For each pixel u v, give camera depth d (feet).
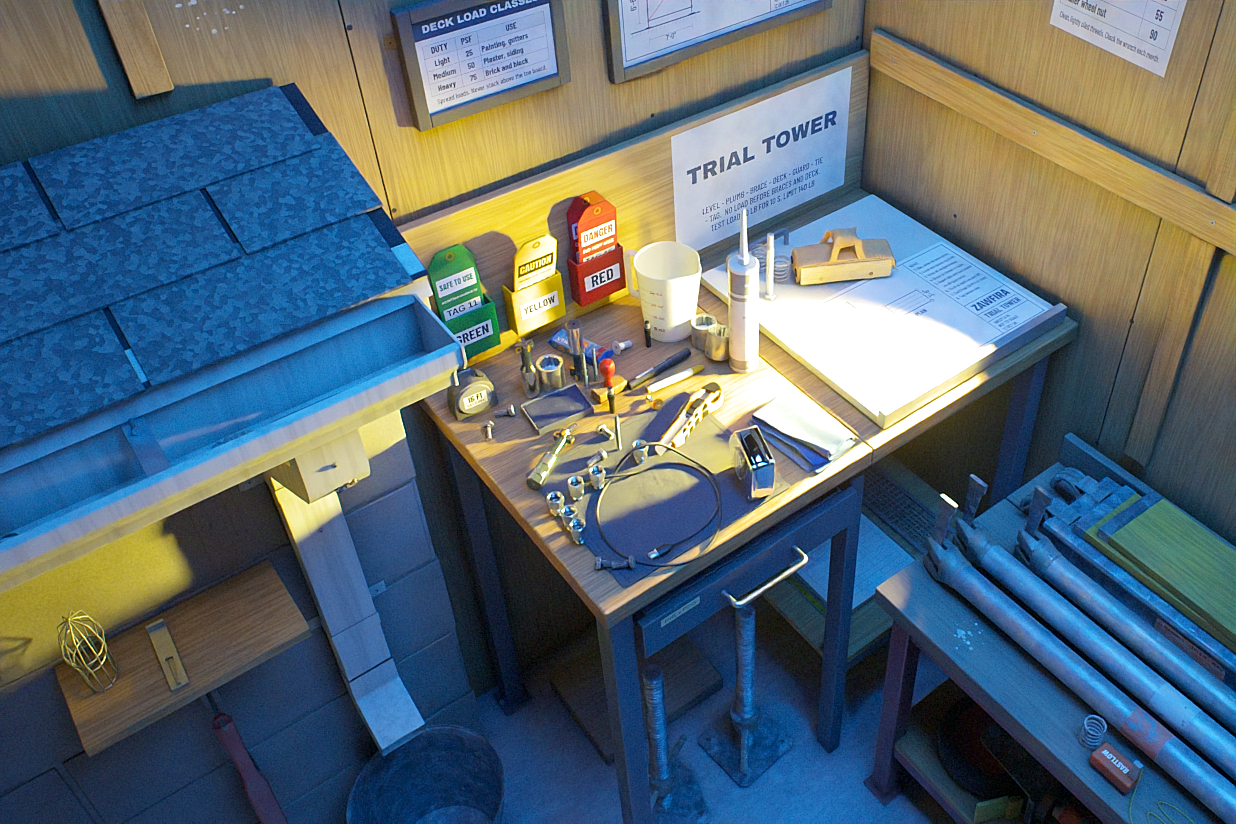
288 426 3.983
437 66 5.322
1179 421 6.337
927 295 6.690
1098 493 6.603
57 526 3.627
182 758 6.130
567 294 6.498
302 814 7.000
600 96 6.060
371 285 4.406
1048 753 5.651
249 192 4.537
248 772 6.144
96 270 4.199
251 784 6.200
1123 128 5.836
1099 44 5.742
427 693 7.168
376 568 6.319
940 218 7.228
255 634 5.441
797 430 5.870
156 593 5.473
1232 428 6.065
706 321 6.457
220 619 5.507
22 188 4.340
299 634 5.447
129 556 5.272
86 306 4.103
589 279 6.398
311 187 4.609
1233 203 5.493
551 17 5.565
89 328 4.070
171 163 4.539
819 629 7.409
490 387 5.970
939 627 6.173
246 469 4.142
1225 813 5.239
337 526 5.733
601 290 6.505
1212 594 5.905
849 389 6.071
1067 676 5.773
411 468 6.099
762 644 8.479
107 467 4.092
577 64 5.862
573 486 5.452
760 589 5.675
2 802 5.546
